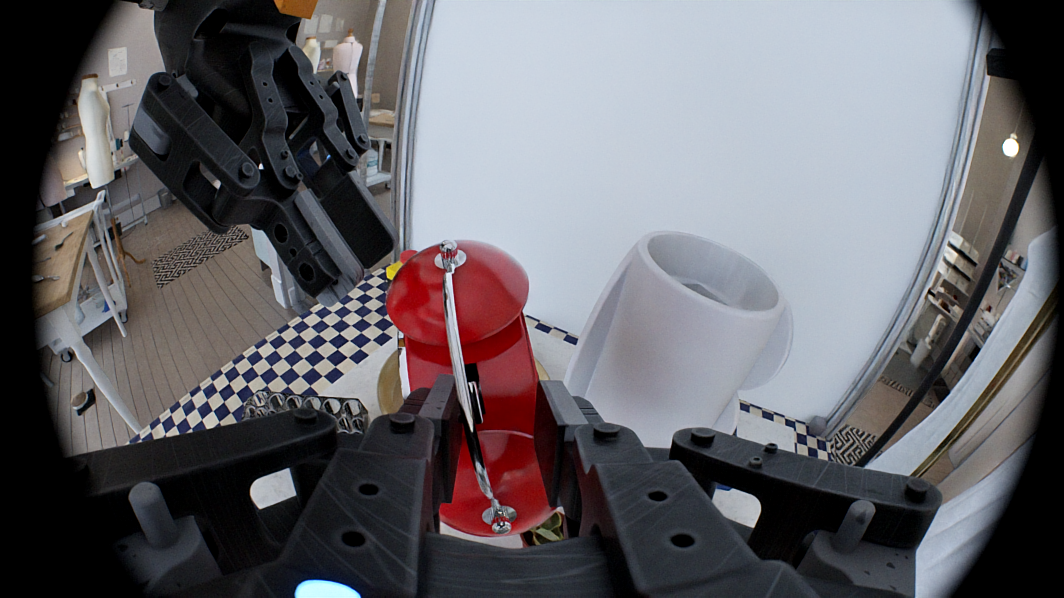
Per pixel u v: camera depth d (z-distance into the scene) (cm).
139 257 141.4
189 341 110.8
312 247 9.8
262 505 25.0
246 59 7.3
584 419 7.5
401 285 11.9
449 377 9.8
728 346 22.5
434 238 71.0
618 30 41.4
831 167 36.0
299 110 10.9
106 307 77.5
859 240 37.3
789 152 38.5
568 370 34.3
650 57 41.5
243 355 42.9
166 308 118.9
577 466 5.7
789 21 29.8
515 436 10.5
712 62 38.2
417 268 12.2
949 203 23.7
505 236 63.5
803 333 46.7
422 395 9.1
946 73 17.4
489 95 53.7
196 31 5.2
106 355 69.1
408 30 50.7
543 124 52.3
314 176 12.9
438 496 6.0
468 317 11.2
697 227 48.9
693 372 24.1
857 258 38.4
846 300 41.3
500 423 11.8
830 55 28.9
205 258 168.5
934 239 27.6
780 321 24.7
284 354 46.4
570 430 7.2
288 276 150.8
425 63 55.6
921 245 30.9
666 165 47.3
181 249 168.0
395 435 5.5
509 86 51.7
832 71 30.0
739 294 31.1
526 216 60.2
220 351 115.9
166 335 105.0
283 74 10.1
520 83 50.8
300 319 54.1
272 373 42.5
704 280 33.6
